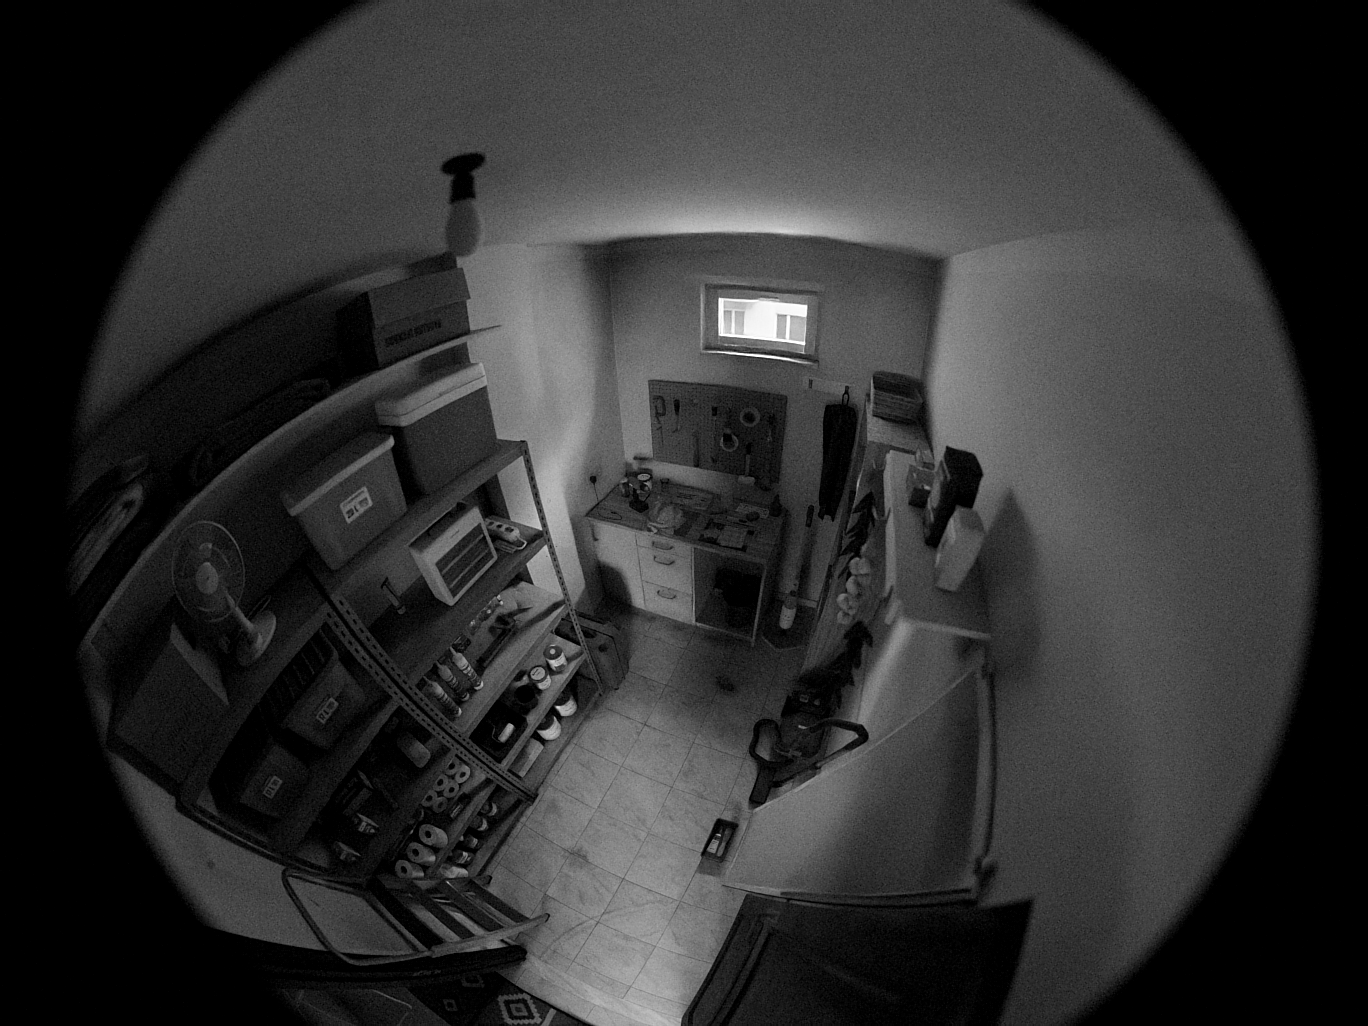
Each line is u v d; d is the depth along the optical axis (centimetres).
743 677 252.1
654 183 63.2
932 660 89.8
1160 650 14.4
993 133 13.2
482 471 116.8
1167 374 13.9
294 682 62.1
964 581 71.9
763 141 36.3
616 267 199.9
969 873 27.4
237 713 33.0
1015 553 57.5
